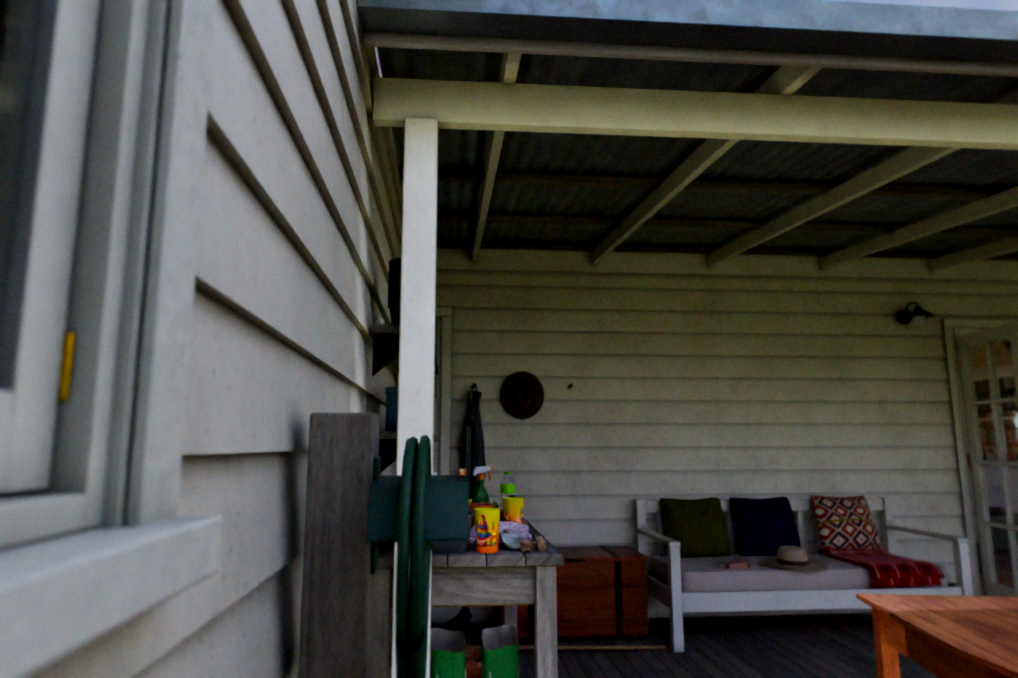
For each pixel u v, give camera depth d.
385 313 2.585
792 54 1.912
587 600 4.213
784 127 2.159
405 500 0.939
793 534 4.620
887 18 1.831
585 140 2.933
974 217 3.683
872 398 5.127
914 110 2.209
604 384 4.983
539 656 1.937
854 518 4.692
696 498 4.905
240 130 0.788
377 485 1.044
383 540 0.969
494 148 2.671
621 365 5.014
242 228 0.823
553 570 1.979
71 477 0.476
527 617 4.167
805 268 5.214
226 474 0.789
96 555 0.378
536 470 4.828
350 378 1.668
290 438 1.050
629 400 4.985
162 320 0.535
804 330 5.171
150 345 0.525
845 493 5.006
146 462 0.513
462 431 4.841
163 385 0.538
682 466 4.923
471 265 4.997
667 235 4.725
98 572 0.375
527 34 1.826
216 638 0.758
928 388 5.187
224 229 0.750
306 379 1.216
